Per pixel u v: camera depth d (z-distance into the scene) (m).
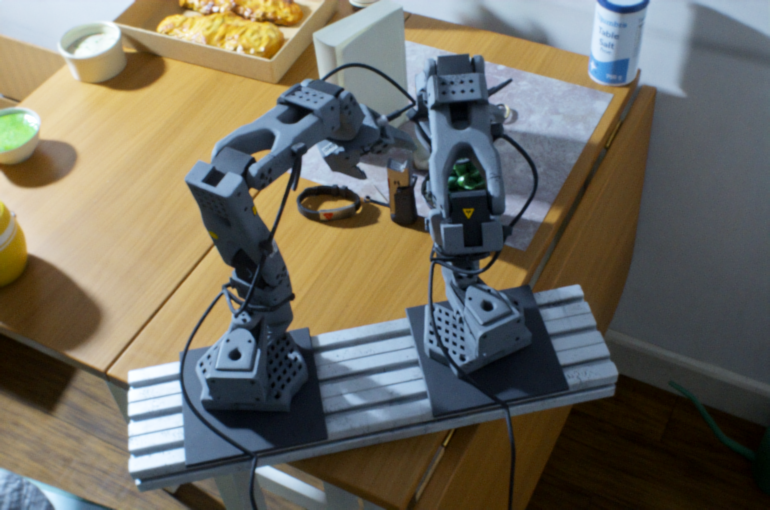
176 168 1.226
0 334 2.009
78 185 1.215
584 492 1.686
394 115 0.965
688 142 1.404
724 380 1.719
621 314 1.751
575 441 1.756
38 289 1.098
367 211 1.152
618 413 1.791
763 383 1.695
